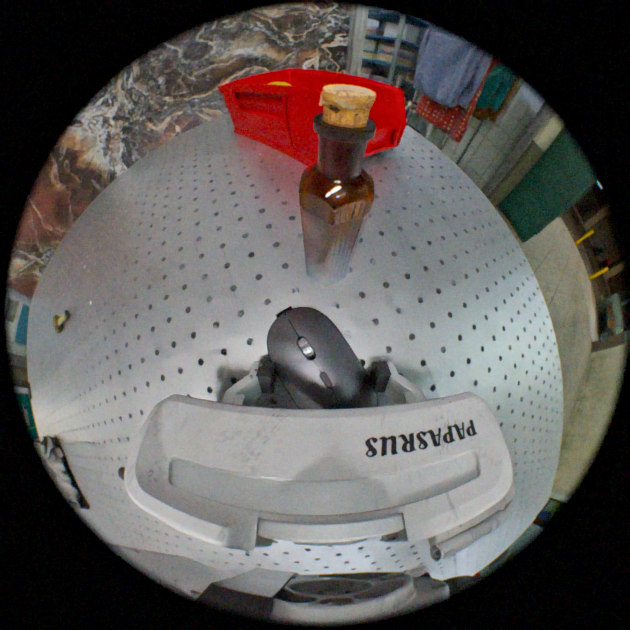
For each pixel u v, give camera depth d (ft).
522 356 0.506
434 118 2.451
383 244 0.585
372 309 0.532
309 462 0.218
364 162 0.699
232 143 0.755
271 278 0.549
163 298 0.531
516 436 0.414
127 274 0.554
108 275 0.555
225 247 0.575
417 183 0.679
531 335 0.519
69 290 0.537
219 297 0.534
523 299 0.559
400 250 0.582
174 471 0.174
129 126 0.483
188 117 0.772
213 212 0.615
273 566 0.284
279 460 0.219
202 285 0.542
